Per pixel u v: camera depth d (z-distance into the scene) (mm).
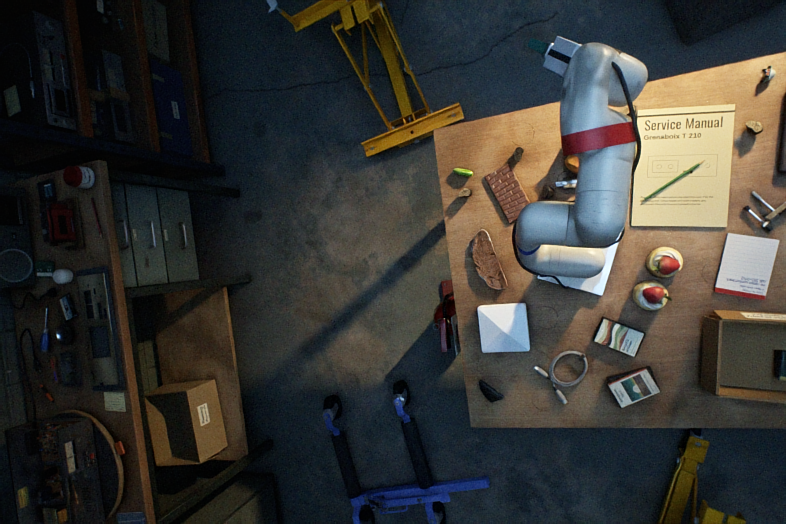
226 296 2380
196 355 2450
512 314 1272
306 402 2471
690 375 1170
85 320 1761
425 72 2158
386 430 2328
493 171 1298
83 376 1811
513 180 1276
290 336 2481
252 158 2495
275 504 2498
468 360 1355
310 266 2416
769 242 1093
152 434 2325
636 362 1209
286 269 2465
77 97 1807
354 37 2263
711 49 1786
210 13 2531
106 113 2051
